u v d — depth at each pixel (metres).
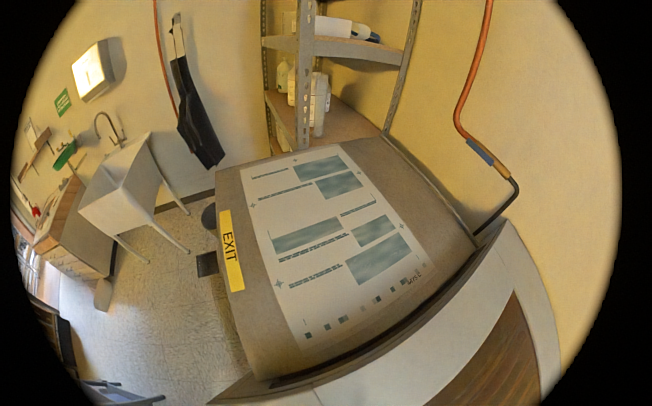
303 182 0.477
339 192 0.462
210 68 0.817
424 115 0.533
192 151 1.046
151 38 0.445
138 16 0.268
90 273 0.558
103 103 0.478
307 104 0.494
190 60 0.708
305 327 0.255
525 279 0.182
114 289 0.746
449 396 0.143
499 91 0.244
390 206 0.442
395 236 0.384
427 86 0.470
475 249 0.371
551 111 0.112
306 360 0.215
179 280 1.024
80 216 0.548
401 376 0.128
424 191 0.490
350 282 0.314
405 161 0.577
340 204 0.437
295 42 0.364
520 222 0.268
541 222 0.196
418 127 0.579
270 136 1.415
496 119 0.287
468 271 0.254
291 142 0.691
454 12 0.223
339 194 0.458
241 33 0.733
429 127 0.532
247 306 0.271
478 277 0.213
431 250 0.363
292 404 0.106
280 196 0.442
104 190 0.669
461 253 0.353
